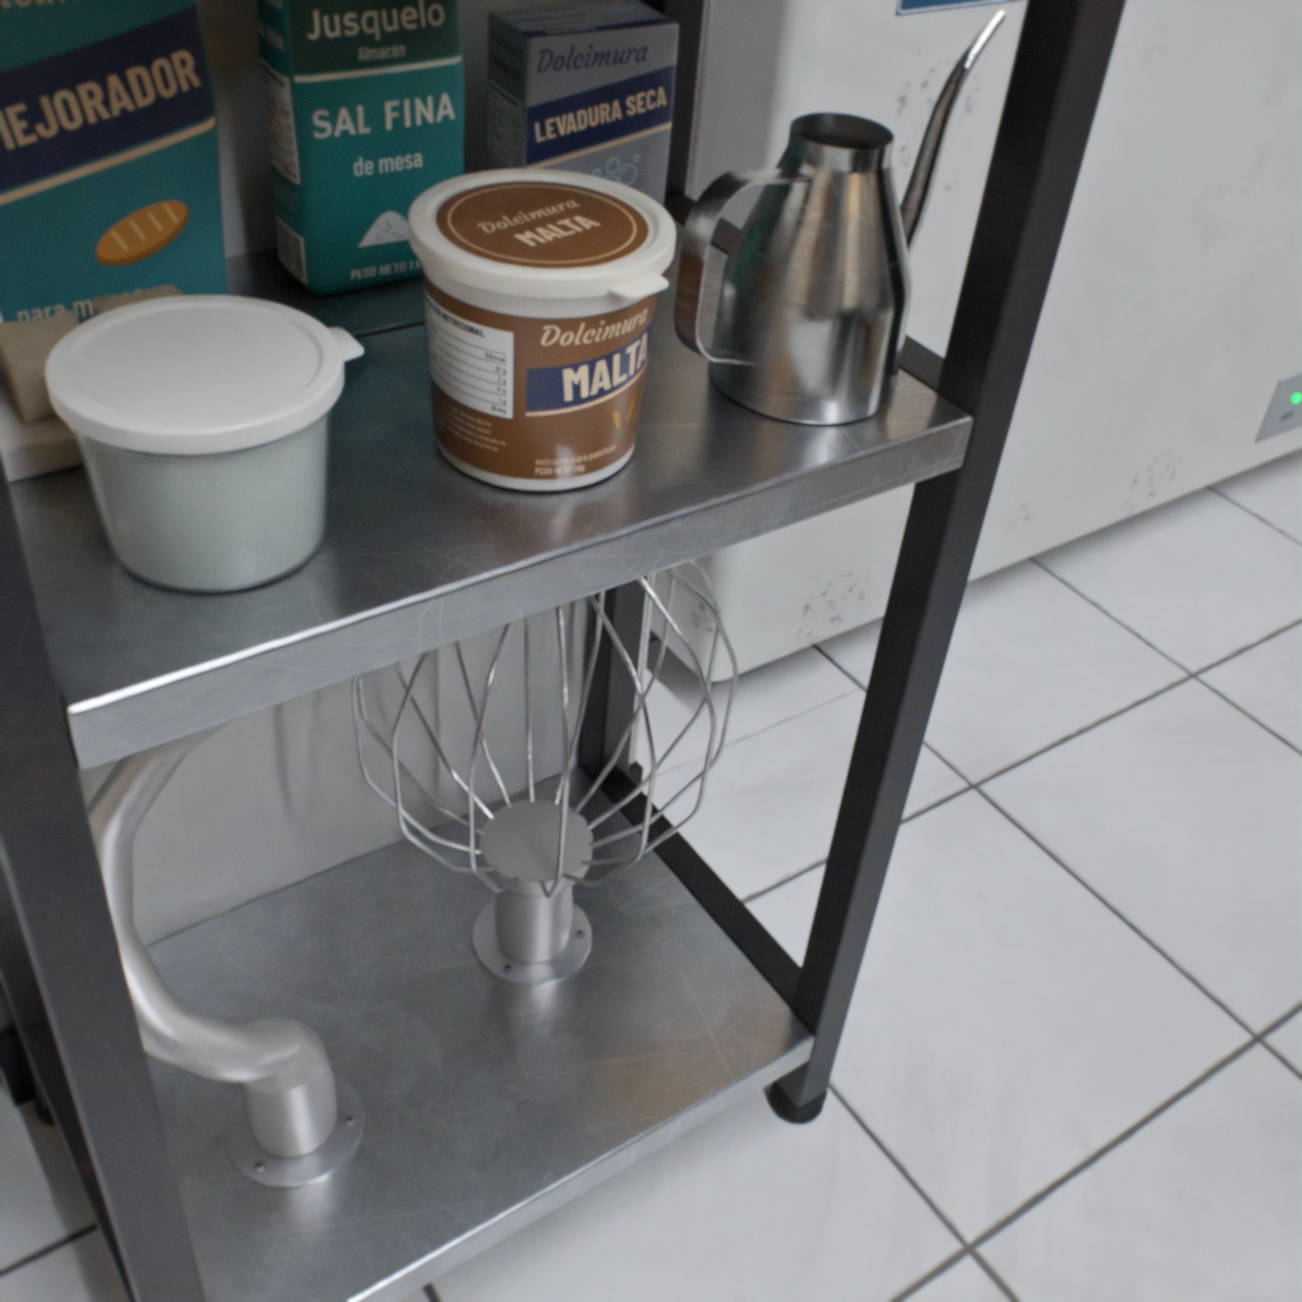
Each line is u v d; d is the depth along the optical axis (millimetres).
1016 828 1358
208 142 656
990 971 1222
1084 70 601
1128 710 1512
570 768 1219
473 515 598
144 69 619
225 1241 867
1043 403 1452
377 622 546
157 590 542
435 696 1071
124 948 787
